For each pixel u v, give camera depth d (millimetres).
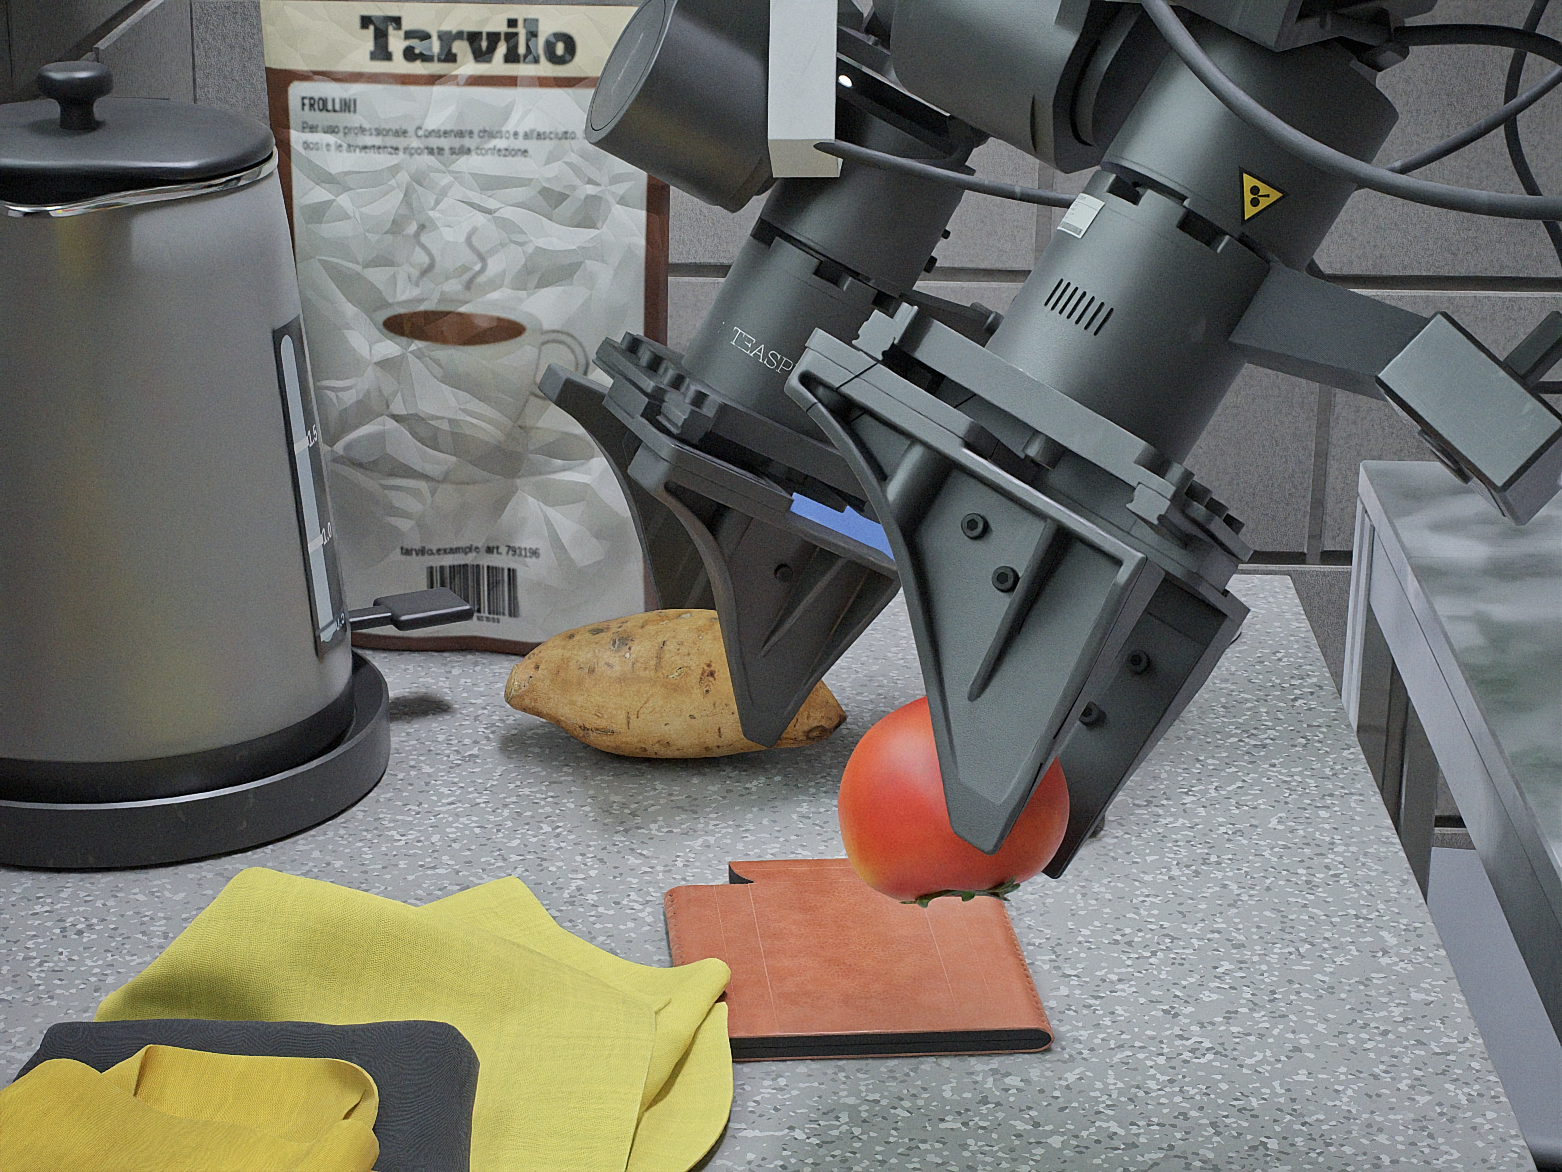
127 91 1928
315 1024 835
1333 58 755
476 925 956
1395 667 1420
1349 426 2198
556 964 900
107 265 967
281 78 1141
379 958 869
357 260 1145
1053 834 760
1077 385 757
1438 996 936
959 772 744
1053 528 728
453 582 1183
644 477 1003
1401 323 748
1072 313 761
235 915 863
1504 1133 860
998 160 2140
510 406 1156
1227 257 757
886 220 1028
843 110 1029
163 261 976
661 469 998
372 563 1180
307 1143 789
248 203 998
